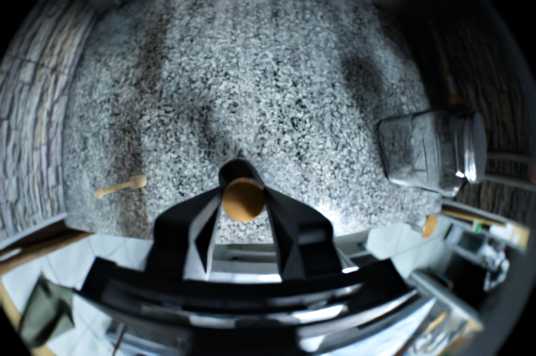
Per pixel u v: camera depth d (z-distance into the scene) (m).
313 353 0.463
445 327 0.727
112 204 0.239
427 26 0.198
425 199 0.308
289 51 0.230
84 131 0.208
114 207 0.240
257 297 0.053
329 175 0.270
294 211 0.089
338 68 0.242
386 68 0.248
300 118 0.251
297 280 0.062
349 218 0.287
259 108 0.242
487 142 0.154
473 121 0.086
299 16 0.218
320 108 0.251
